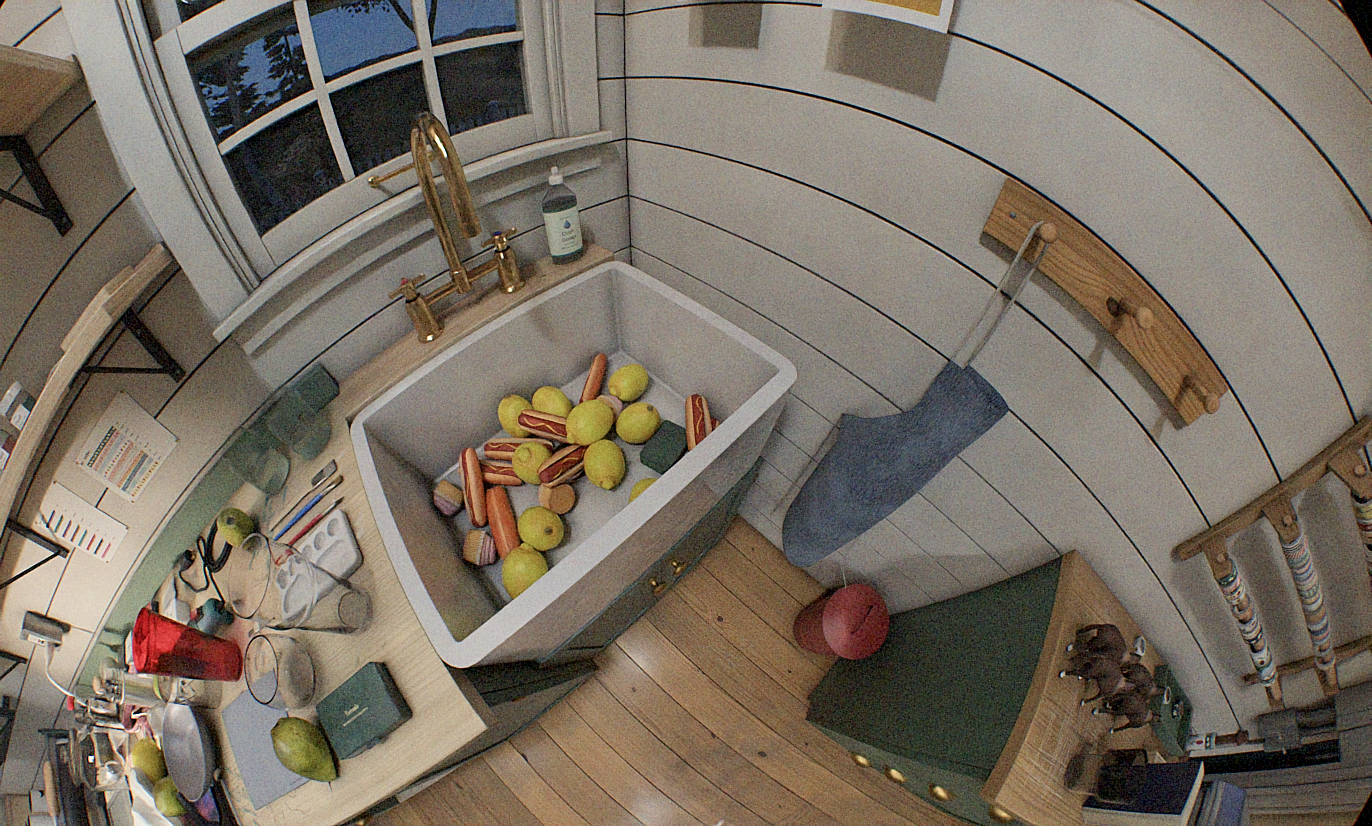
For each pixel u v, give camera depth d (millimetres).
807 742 819
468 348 529
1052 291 249
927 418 422
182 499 227
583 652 701
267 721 150
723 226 597
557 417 642
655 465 644
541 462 574
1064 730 173
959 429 376
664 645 1033
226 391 275
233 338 258
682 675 974
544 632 374
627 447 691
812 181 421
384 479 401
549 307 610
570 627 457
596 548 353
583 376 794
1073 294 219
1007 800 143
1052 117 133
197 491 249
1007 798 145
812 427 751
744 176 494
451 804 599
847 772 732
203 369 225
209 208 138
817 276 527
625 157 631
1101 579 294
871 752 512
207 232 148
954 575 622
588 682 946
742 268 632
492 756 748
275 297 290
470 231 315
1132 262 141
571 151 530
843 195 402
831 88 300
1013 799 140
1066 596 299
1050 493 360
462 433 622
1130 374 193
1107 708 145
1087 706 178
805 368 669
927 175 297
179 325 164
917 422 439
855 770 732
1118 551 259
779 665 988
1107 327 196
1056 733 176
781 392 481
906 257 392
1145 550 209
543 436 641
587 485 642
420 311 474
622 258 836
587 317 697
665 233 715
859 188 378
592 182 625
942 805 470
